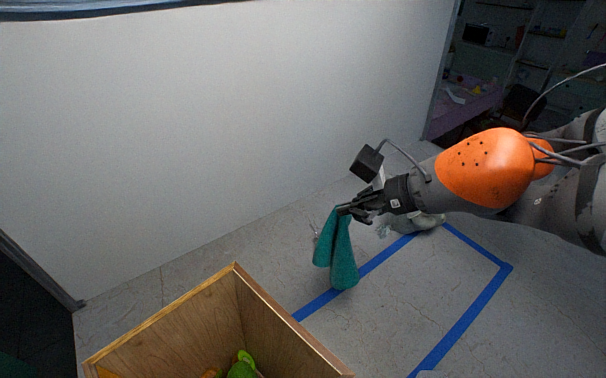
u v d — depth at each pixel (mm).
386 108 1197
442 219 1007
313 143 1028
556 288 810
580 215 309
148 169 692
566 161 333
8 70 434
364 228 1022
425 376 598
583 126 547
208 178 824
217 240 963
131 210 714
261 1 649
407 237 989
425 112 1432
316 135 1016
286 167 1005
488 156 403
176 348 477
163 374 472
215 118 742
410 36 1055
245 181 920
